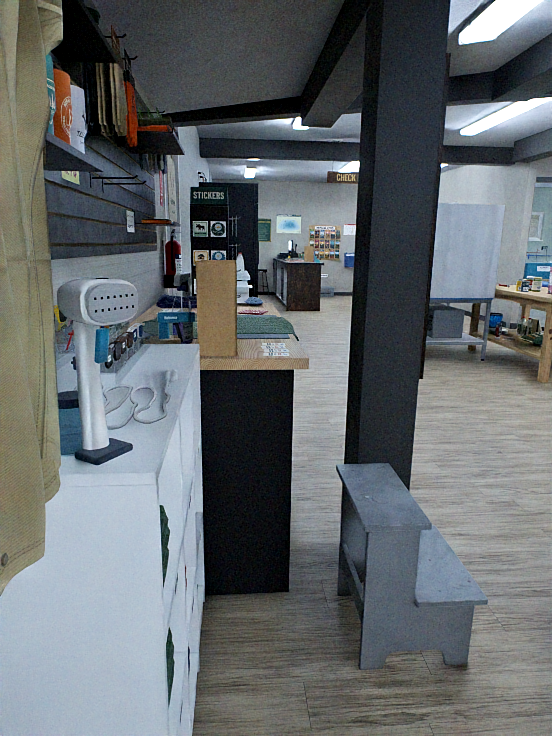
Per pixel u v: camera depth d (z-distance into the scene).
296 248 12.525
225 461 1.710
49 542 0.705
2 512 0.408
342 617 1.730
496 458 3.055
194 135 6.425
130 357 1.386
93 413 0.727
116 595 0.734
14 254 0.438
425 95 1.572
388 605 1.468
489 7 2.224
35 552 0.441
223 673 1.498
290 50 2.465
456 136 7.027
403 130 1.591
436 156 1.618
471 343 5.630
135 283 2.477
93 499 0.695
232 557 1.800
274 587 1.843
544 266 12.552
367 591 1.451
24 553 0.430
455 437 3.384
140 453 0.755
